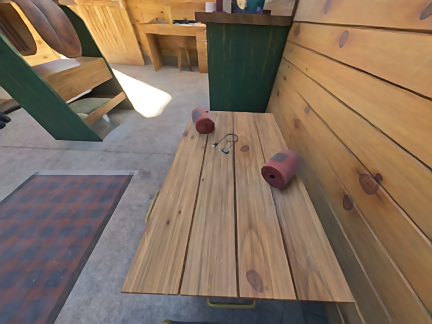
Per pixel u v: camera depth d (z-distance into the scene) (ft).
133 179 3.474
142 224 2.745
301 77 2.291
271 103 3.737
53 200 3.021
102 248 2.447
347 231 1.338
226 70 3.400
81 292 2.058
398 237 0.954
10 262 2.267
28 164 3.695
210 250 1.083
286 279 0.977
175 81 8.592
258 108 4.121
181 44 9.249
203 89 7.823
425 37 0.867
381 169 1.075
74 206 2.944
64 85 3.515
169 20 7.930
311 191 1.902
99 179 3.434
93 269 2.245
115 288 2.100
